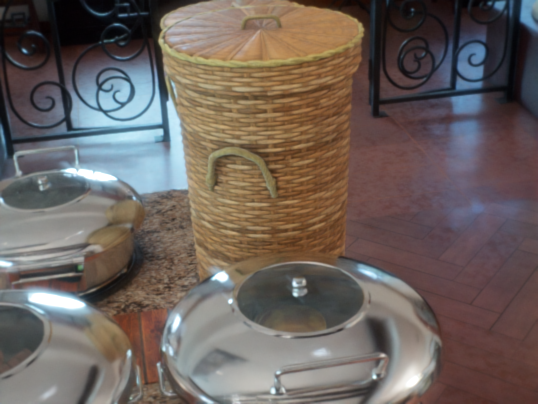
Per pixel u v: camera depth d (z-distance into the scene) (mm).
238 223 1636
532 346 3163
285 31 1597
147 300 1857
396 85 5180
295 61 1465
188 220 2175
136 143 5023
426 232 3939
